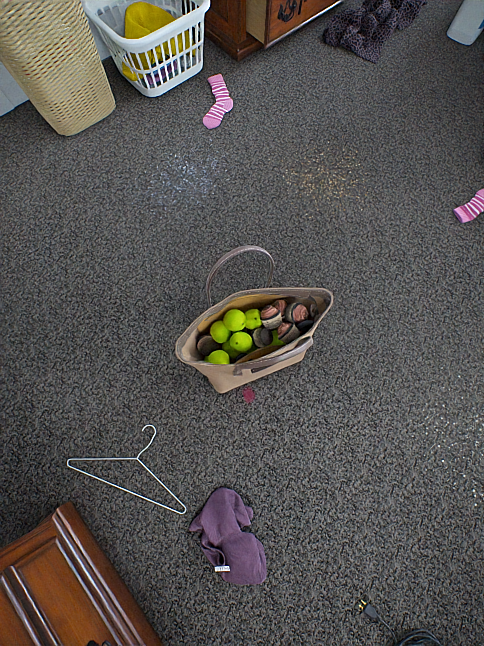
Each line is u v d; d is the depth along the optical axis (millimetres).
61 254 1123
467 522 880
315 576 835
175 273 1106
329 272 1117
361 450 935
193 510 879
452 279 1116
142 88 1327
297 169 1258
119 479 900
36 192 1204
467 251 1152
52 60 1047
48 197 1198
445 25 1550
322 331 1048
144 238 1148
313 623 804
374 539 864
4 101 1293
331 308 1074
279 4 1247
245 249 671
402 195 1226
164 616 804
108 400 968
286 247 1146
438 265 1132
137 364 1004
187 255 1129
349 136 1316
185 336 809
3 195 1197
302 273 1114
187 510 879
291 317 854
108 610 734
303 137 1311
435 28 1542
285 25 1343
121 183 1223
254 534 863
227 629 798
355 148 1296
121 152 1271
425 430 955
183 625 799
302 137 1310
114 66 1424
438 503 894
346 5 1587
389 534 868
